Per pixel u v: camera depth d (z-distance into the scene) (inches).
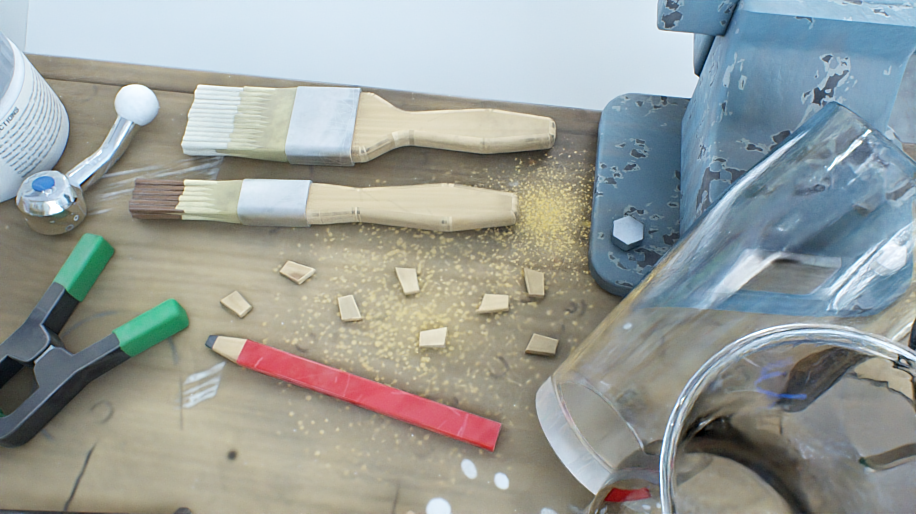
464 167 16.82
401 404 14.04
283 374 14.41
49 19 26.92
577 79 25.03
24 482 13.95
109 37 26.71
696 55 15.91
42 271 16.02
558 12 24.98
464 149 16.70
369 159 16.73
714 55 13.81
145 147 17.44
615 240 14.97
